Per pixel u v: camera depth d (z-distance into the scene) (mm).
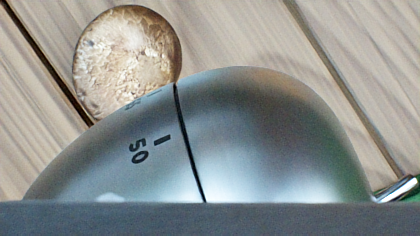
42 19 404
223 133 131
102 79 374
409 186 152
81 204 55
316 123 135
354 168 134
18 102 412
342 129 141
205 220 53
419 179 417
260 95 137
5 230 51
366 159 419
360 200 131
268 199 125
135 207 55
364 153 418
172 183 129
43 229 51
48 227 52
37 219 53
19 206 55
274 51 408
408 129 416
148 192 129
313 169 129
